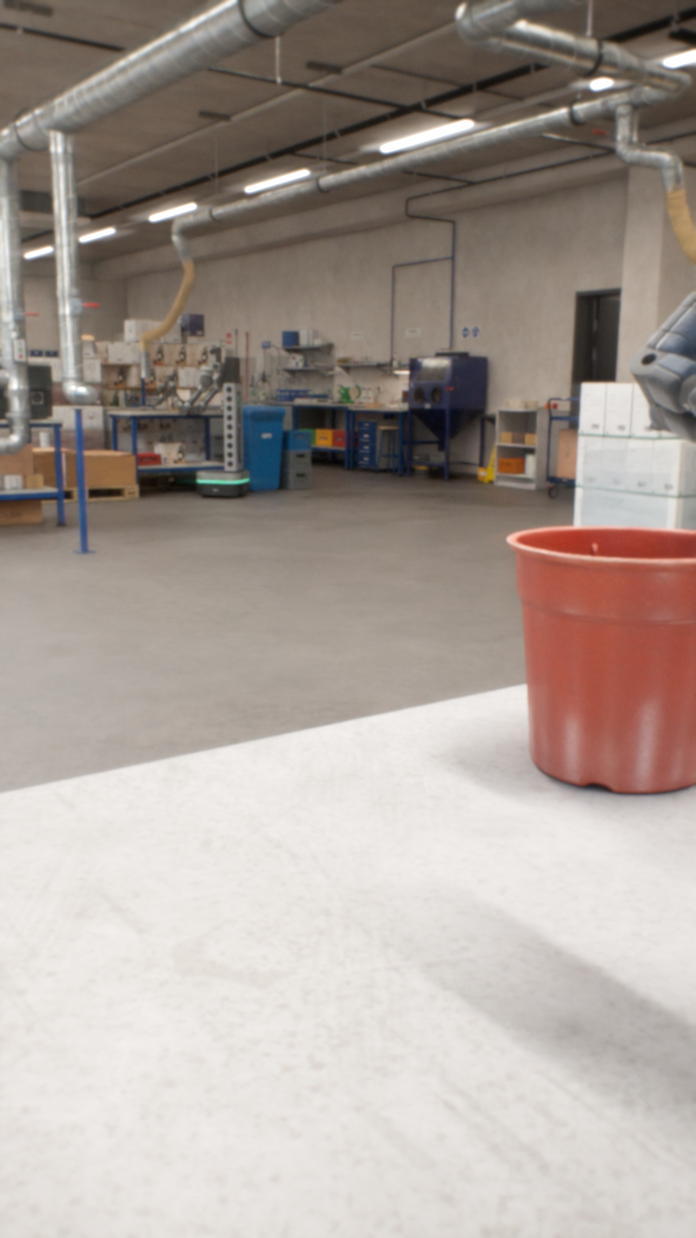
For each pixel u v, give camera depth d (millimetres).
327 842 607
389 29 7202
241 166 10895
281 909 528
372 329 14794
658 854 595
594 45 4948
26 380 7793
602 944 498
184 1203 337
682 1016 441
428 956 486
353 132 9391
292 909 528
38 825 626
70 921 514
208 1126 372
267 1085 395
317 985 461
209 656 4367
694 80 8299
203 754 750
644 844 608
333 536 7958
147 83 5432
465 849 599
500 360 12747
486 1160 357
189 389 12060
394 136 10239
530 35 4716
